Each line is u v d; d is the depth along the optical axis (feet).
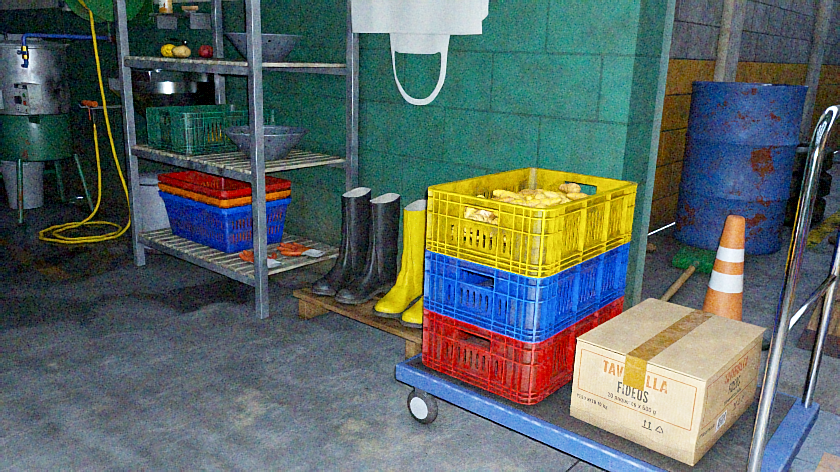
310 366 7.216
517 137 7.566
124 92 9.663
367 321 7.728
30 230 12.101
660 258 11.550
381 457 5.633
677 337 5.185
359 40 8.860
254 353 7.484
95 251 10.992
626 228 6.153
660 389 4.728
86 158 14.636
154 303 8.850
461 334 6.439
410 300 8.048
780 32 17.494
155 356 7.340
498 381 5.532
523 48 7.324
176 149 9.160
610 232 5.962
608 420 5.053
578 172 7.158
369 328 8.258
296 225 10.378
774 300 9.663
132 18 12.363
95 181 14.550
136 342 7.672
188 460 5.513
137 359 7.257
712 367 4.699
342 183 9.547
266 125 9.550
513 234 5.150
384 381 6.937
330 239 9.923
